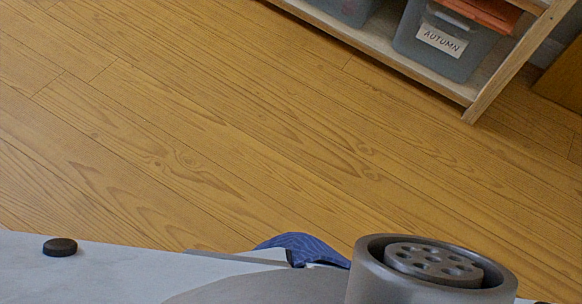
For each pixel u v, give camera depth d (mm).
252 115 1469
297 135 1455
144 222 1228
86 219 1208
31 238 93
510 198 1454
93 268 84
